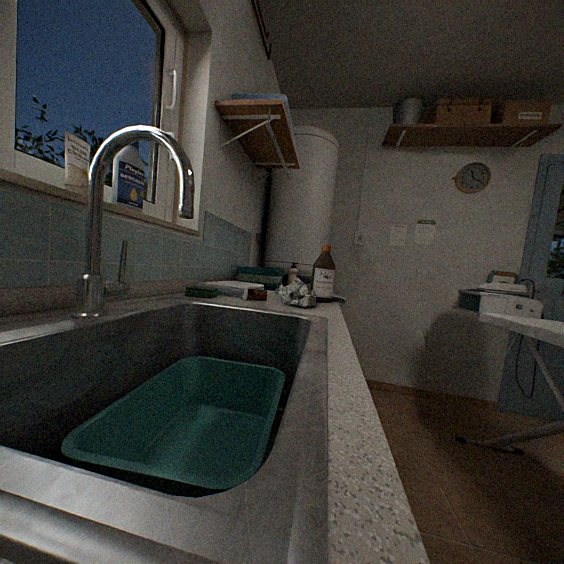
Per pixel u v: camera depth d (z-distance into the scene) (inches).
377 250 76.55
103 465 10.97
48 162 20.74
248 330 25.17
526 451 55.87
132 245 24.39
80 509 4.34
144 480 11.29
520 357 71.00
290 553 3.98
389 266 76.16
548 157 66.71
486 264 71.27
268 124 36.28
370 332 78.31
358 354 79.38
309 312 27.41
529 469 50.23
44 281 17.14
